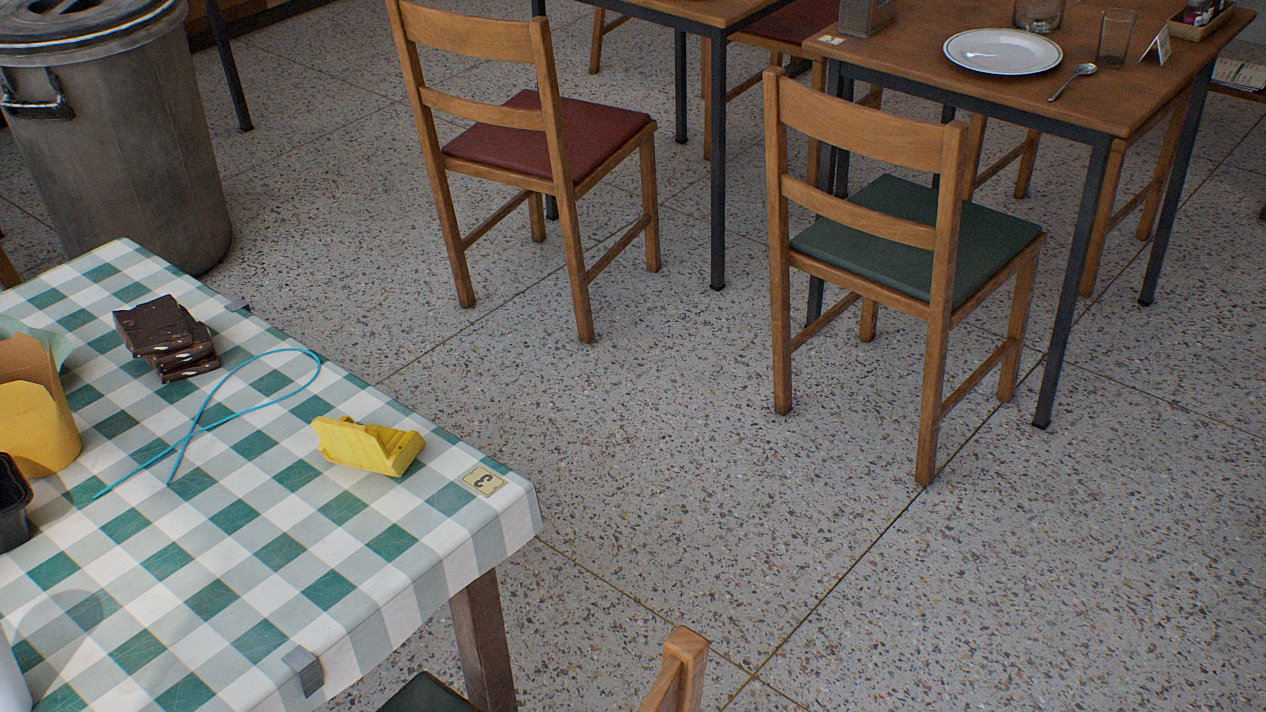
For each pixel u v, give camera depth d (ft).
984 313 9.541
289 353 5.302
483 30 7.733
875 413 8.589
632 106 12.948
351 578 4.189
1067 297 7.708
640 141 9.232
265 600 4.122
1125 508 7.714
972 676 6.697
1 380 4.710
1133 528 7.568
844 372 8.993
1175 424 8.359
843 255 7.553
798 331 9.444
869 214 6.790
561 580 7.408
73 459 4.757
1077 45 7.715
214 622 4.051
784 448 8.322
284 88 13.721
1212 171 11.271
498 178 8.829
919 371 8.965
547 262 10.431
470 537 4.364
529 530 4.630
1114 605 7.068
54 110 8.859
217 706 3.768
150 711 3.763
